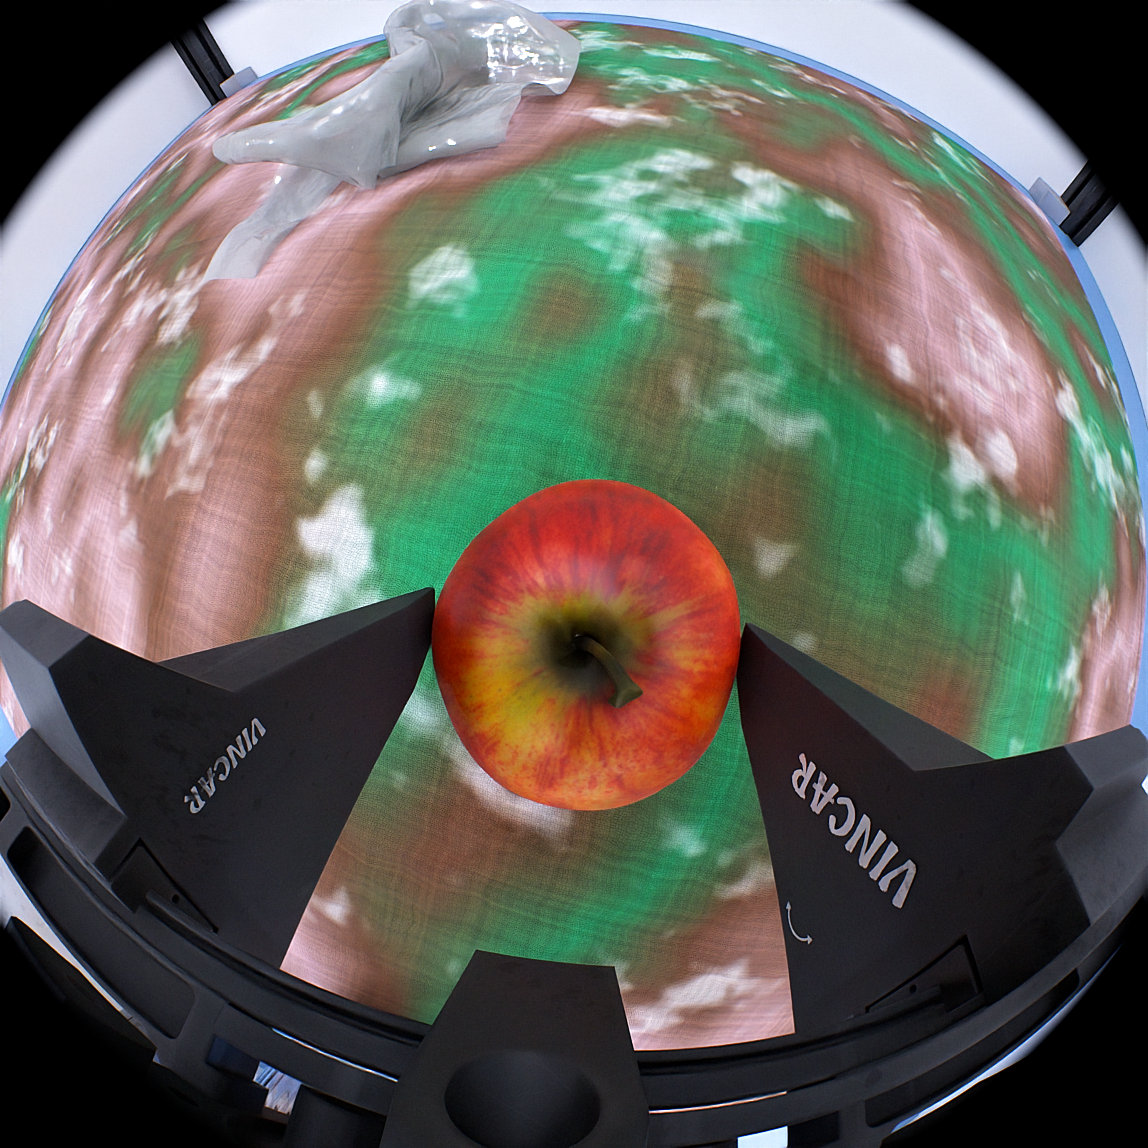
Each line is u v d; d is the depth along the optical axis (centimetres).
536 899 12.5
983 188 16.1
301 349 15.3
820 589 13.3
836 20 11.6
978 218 15.4
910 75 13.8
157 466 15.2
